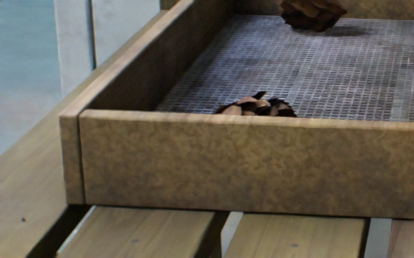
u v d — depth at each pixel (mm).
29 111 2405
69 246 564
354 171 594
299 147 591
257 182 600
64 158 603
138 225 590
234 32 953
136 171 603
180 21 813
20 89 2551
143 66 719
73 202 612
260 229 588
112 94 654
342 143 589
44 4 3349
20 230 582
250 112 649
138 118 592
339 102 795
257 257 557
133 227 587
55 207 610
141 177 604
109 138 597
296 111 774
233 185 601
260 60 871
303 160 594
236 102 663
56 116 755
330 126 586
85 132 597
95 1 1155
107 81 652
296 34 948
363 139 587
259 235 581
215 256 1155
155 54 747
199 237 577
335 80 822
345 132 586
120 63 688
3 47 2887
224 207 606
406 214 600
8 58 2791
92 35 1176
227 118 593
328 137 588
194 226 590
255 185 601
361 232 588
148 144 597
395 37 944
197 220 597
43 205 613
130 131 595
